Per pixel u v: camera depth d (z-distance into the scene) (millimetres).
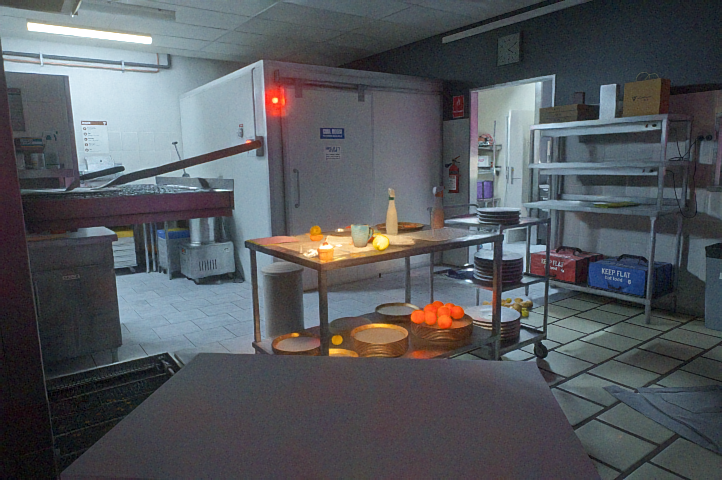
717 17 3714
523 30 5065
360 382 963
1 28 5355
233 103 5349
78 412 1551
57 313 2994
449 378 972
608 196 4510
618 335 3651
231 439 773
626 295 3979
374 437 770
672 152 4060
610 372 3028
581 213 4764
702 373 2983
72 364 3348
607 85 4115
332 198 5183
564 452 719
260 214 5090
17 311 715
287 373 1013
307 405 876
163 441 772
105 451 749
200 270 5474
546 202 4654
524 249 7201
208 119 6036
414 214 6003
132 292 5249
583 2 4509
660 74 4072
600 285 4156
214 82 5733
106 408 1698
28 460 745
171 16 4886
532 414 827
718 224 3851
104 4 4548
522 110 7486
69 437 1520
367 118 5328
